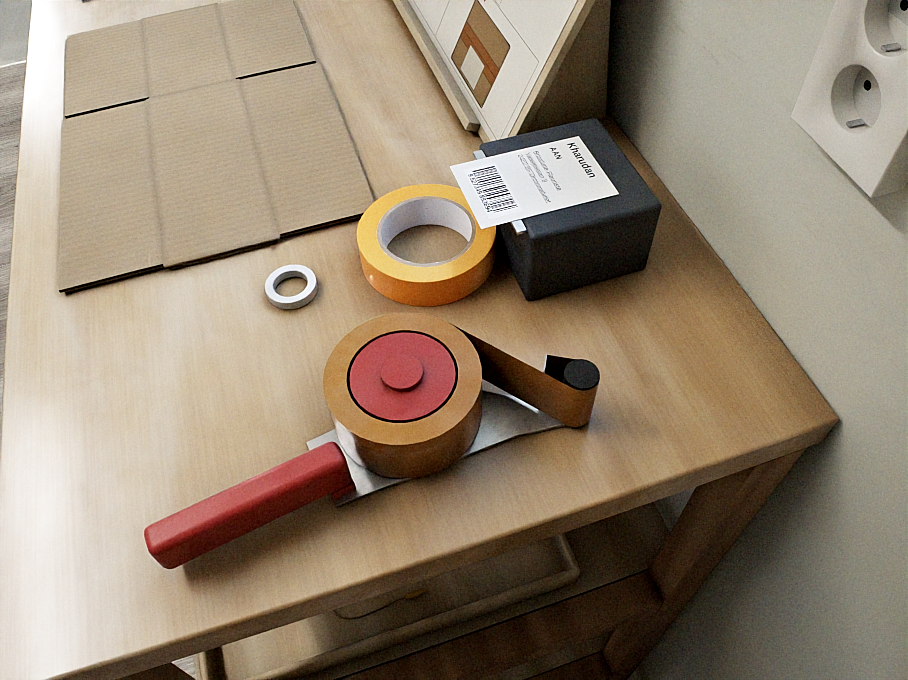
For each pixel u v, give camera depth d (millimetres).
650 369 556
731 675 839
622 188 568
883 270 450
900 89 371
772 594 696
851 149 416
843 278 487
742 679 812
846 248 477
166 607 455
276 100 762
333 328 587
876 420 493
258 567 470
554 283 589
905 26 376
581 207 556
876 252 452
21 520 492
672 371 554
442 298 592
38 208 683
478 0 724
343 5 891
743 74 529
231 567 471
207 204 668
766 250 562
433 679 769
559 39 610
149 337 586
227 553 476
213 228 649
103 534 485
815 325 530
